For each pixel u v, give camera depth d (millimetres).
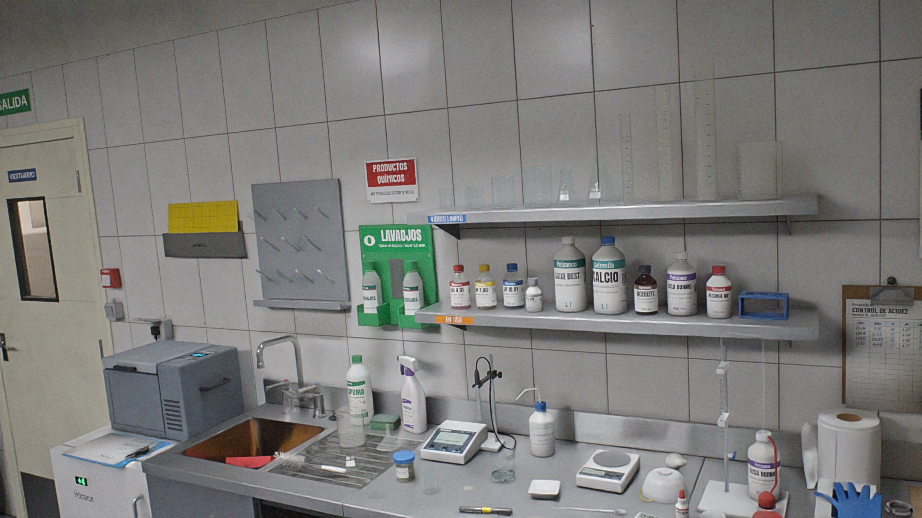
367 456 2252
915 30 1690
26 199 3430
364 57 2422
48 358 3540
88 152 3166
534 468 2070
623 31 2012
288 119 2612
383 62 2390
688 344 2055
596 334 2181
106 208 3162
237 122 2729
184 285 2997
